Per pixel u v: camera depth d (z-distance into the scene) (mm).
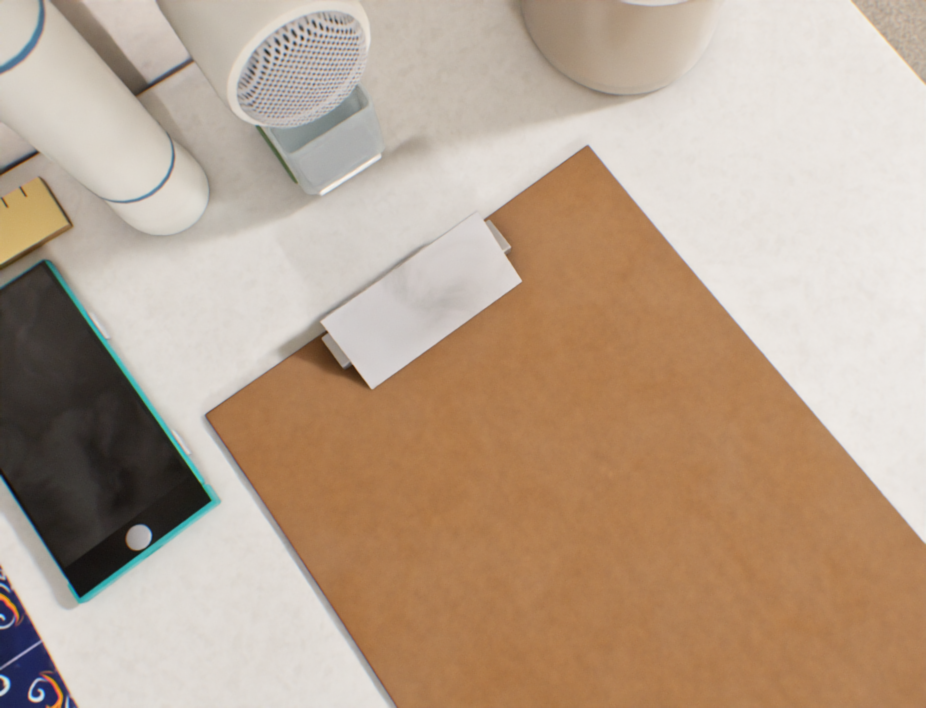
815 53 398
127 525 351
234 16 260
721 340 367
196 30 271
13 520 361
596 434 360
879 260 376
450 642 344
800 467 355
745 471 355
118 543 349
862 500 352
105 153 307
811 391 365
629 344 368
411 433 362
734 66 398
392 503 356
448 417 363
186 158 368
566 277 375
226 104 283
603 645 342
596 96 396
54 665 348
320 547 353
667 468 356
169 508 352
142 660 348
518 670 341
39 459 357
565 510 353
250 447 362
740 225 381
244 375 372
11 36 242
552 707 338
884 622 342
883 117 391
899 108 391
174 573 355
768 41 400
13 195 386
